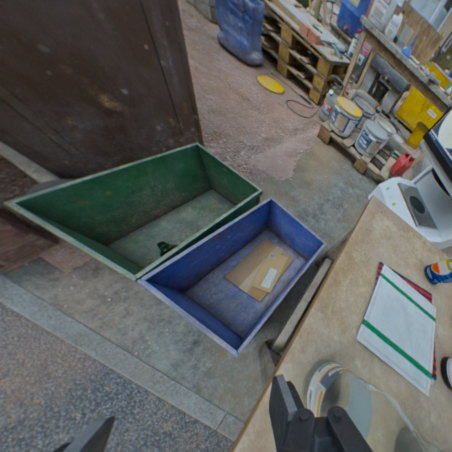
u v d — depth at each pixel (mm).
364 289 341
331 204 1299
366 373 266
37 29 340
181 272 536
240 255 816
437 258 523
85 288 553
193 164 715
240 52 1603
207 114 1150
